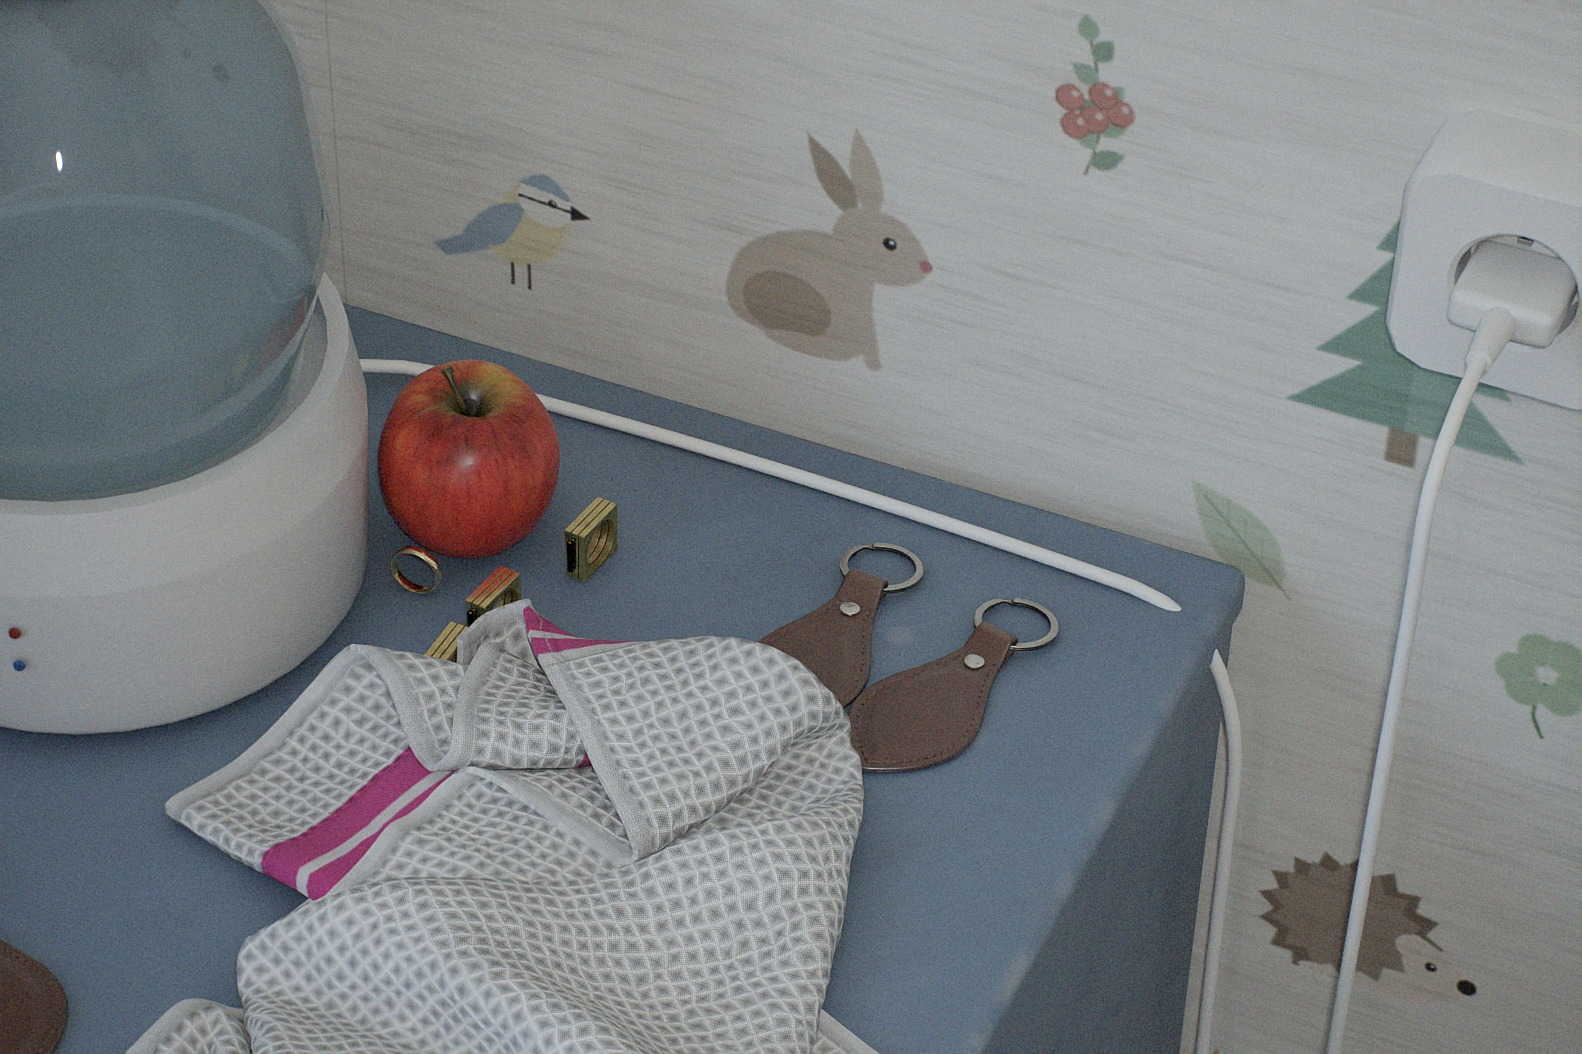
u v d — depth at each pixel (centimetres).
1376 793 123.7
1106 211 130.4
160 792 125.0
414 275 146.3
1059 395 136.1
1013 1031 122.4
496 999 112.7
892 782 126.1
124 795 124.9
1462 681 136.1
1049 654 131.2
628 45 135.0
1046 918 121.5
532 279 143.7
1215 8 123.7
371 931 115.3
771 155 135.2
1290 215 127.2
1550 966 142.5
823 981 117.2
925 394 138.8
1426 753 138.8
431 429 131.0
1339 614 136.6
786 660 125.1
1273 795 143.3
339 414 126.3
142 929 120.2
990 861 123.3
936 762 126.5
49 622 122.6
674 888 118.5
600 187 139.5
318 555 127.0
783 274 138.3
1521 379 122.8
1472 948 143.6
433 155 142.1
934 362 137.7
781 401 142.0
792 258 137.6
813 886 119.4
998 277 134.1
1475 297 119.6
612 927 117.4
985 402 137.8
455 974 113.5
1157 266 130.9
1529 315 119.0
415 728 124.5
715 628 131.9
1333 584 135.9
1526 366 122.4
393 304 147.7
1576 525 129.8
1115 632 132.1
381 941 115.1
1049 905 121.9
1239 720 134.9
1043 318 134.4
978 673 129.9
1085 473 137.8
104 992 118.1
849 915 121.2
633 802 121.4
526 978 113.5
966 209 132.9
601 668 125.2
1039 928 121.1
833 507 137.1
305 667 129.9
